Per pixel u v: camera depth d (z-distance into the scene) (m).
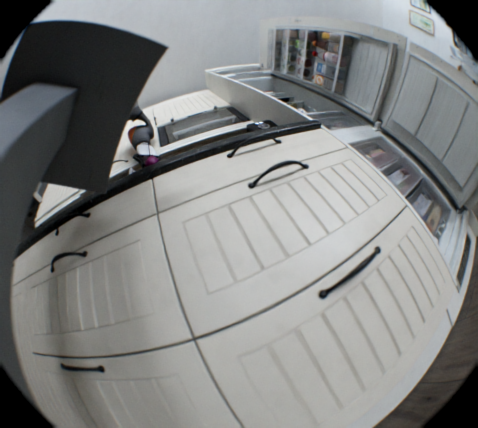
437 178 0.490
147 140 0.838
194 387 0.174
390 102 0.591
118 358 0.190
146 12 0.677
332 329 0.219
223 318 0.245
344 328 0.214
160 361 0.198
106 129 0.235
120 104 0.217
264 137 0.460
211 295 0.268
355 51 0.557
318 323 0.227
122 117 0.237
